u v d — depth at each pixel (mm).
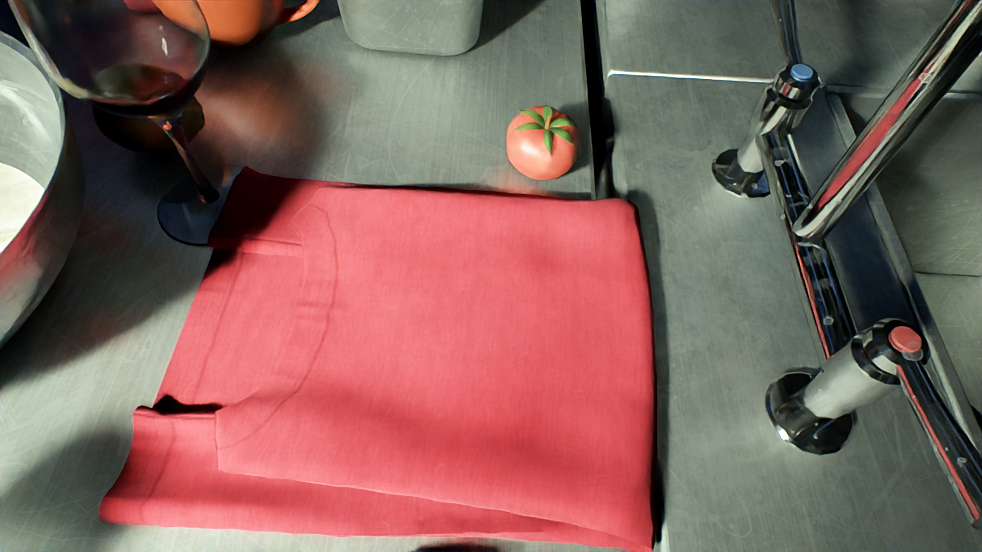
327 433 334
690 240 441
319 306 392
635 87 534
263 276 404
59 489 326
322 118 493
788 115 408
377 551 316
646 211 455
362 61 536
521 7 593
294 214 431
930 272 772
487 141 488
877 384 297
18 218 399
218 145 471
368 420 342
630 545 325
